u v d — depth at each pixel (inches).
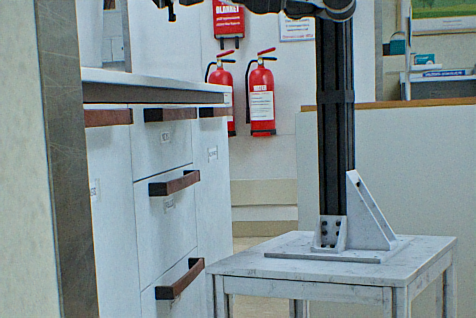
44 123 12.88
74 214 13.95
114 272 50.51
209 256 80.38
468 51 216.06
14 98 11.81
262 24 174.04
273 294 57.04
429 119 92.96
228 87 88.76
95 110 42.80
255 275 57.38
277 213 181.59
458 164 93.21
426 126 93.17
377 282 53.00
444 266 63.54
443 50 217.15
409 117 93.38
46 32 12.86
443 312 67.78
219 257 85.70
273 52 174.72
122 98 53.39
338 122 60.63
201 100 78.65
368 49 171.51
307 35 172.53
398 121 93.72
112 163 50.41
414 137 93.68
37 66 12.65
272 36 174.13
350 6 52.01
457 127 92.48
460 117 92.21
